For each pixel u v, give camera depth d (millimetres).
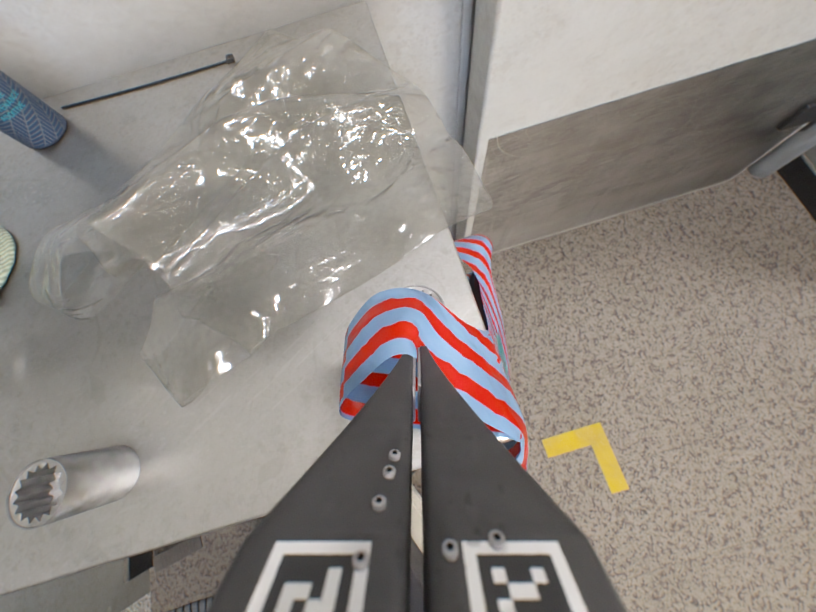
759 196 1038
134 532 222
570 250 1041
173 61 356
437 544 57
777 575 763
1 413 255
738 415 865
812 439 835
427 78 491
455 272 256
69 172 323
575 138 596
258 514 218
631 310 969
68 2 309
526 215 845
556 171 685
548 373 938
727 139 772
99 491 206
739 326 930
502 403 205
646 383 908
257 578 51
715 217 1030
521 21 365
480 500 66
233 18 356
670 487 832
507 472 73
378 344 159
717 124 695
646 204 1025
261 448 231
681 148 748
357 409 222
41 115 316
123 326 268
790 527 787
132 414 246
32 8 306
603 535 815
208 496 224
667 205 1056
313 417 234
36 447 245
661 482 837
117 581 800
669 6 401
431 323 176
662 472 843
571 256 1035
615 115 567
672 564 786
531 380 937
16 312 281
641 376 914
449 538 58
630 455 860
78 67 358
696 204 1048
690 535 800
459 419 94
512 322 990
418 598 548
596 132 597
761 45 511
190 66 352
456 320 204
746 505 807
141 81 352
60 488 189
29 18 312
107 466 213
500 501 66
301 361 246
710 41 473
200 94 338
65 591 699
